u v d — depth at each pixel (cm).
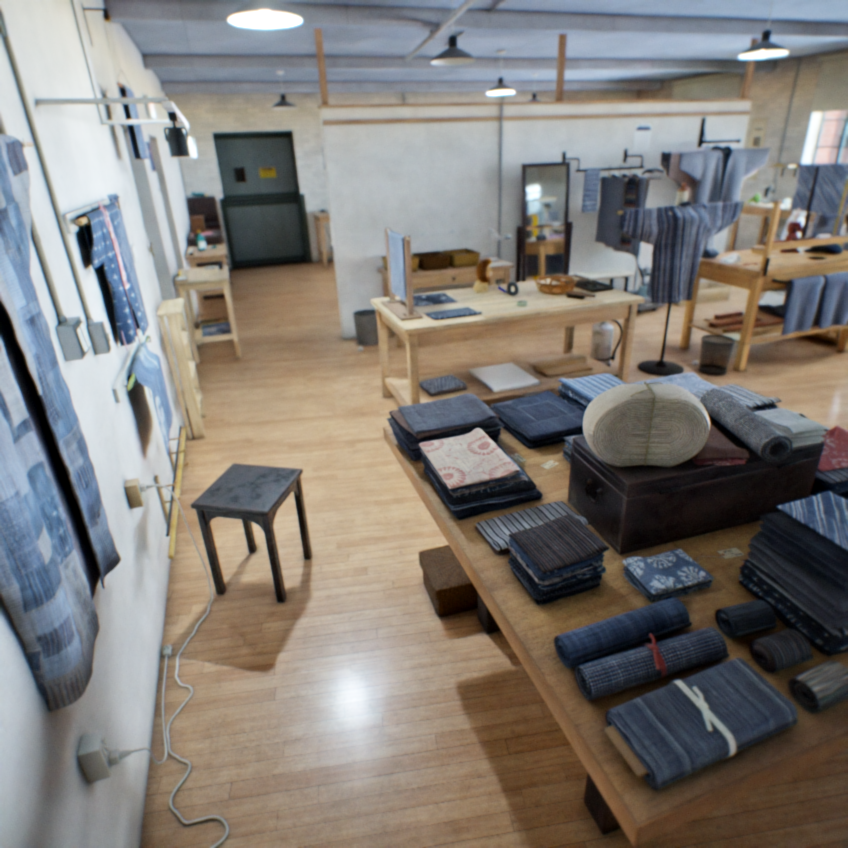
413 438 198.4
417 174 568.2
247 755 190.1
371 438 398.0
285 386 493.7
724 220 458.5
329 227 1043.9
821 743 104.3
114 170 322.4
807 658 117.7
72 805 126.9
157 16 406.9
